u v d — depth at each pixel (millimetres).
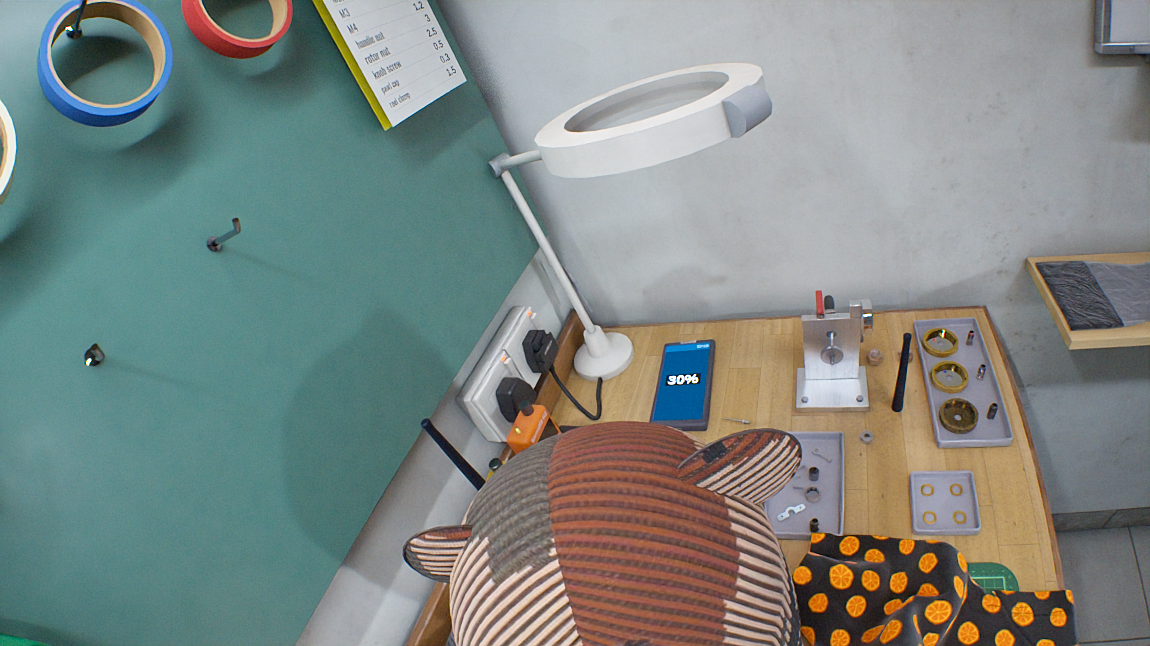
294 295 361
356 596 416
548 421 545
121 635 209
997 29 327
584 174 285
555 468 201
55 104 180
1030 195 421
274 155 342
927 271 555
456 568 212
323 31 373
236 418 311
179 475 268
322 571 360
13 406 176
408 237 475
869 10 381
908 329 555
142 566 234
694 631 154
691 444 224
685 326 746
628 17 486
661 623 155
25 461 179
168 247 269
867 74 428
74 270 213
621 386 704
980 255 503
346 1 365
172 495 262
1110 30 251
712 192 611
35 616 164
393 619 451
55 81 170
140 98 219
